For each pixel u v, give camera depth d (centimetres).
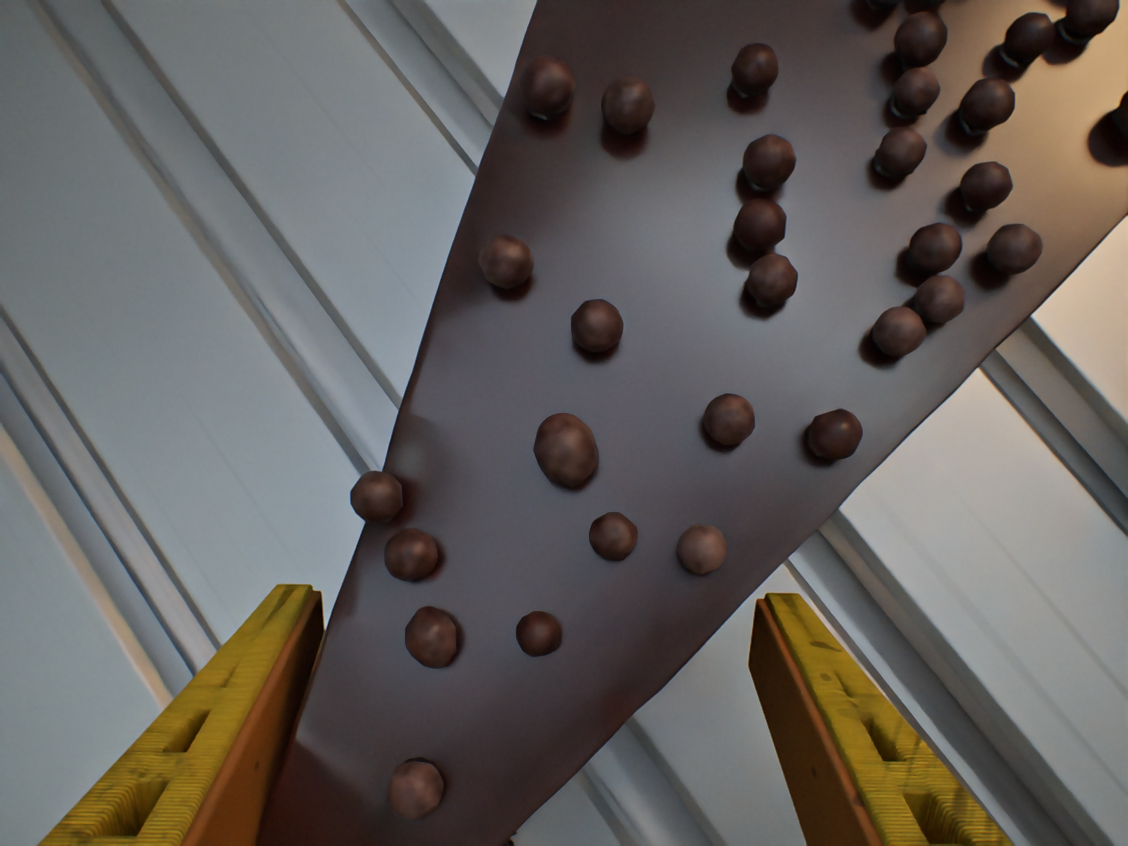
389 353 12.8
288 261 14.4
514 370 8.1
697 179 8.5
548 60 8.2
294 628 8.9
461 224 8.4
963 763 12.6
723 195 8.4
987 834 6.4
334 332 14.1
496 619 7.8
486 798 7.4
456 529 7.9
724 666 11.8
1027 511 12.1
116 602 12.4
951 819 6.6
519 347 8.2
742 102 8.6
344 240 13.1
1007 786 12.5
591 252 8.3
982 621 11.8
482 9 13.8
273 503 12.4
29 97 13.7
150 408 12.7
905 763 7.1
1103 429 12.6
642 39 8.8
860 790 6.8
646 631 7.7
